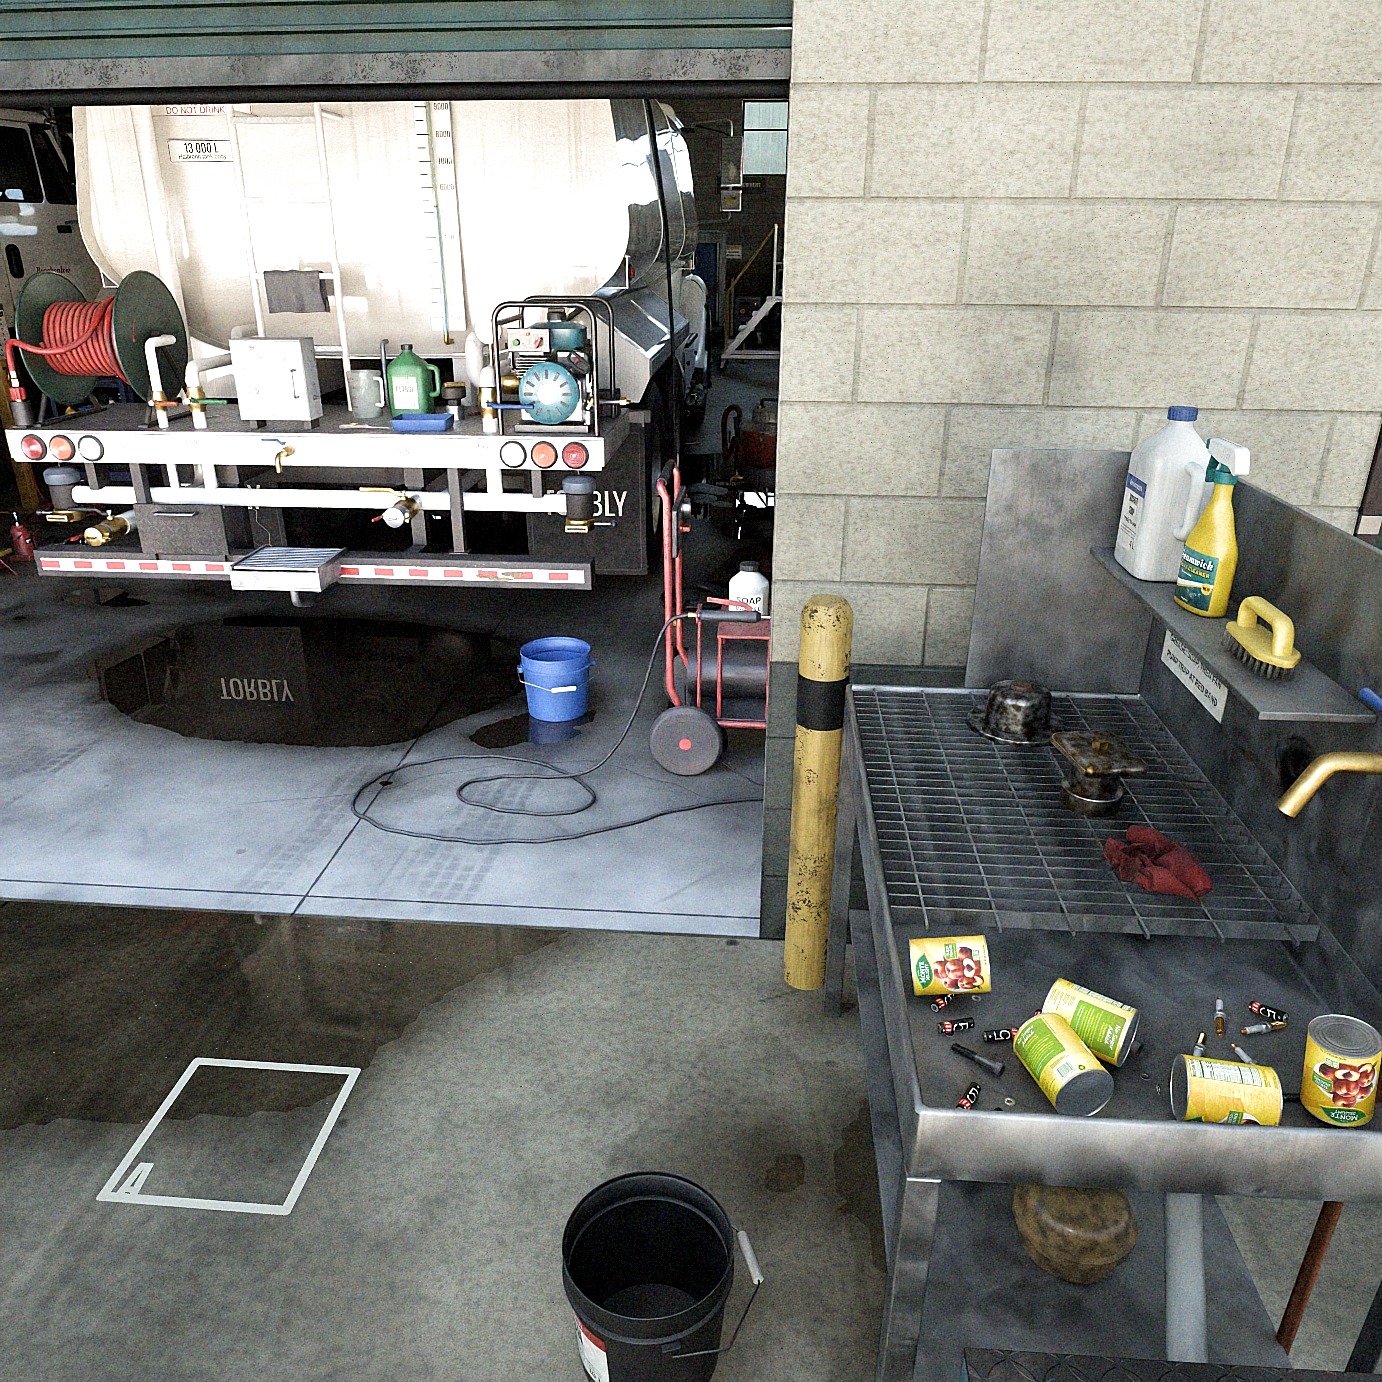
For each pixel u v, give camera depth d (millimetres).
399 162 4368
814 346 2196
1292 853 1528
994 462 2012
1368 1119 1207
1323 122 1963
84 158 4470
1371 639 1346
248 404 4039
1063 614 2121
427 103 4251
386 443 4016
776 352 15420
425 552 4328
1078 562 2076
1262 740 1632
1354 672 1383
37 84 2329
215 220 4526
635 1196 1807
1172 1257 1248
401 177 4391
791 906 2551
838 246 2116
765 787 2623
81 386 4377
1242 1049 1346
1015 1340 1452
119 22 2279
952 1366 1418
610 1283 1837
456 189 4398
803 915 2533
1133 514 1867
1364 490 2225
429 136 4299
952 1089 1283
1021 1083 1292
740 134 18110
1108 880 1545
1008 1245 1592
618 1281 1848
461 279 4514
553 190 4389
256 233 4531
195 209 4517
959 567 2361
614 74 2237
